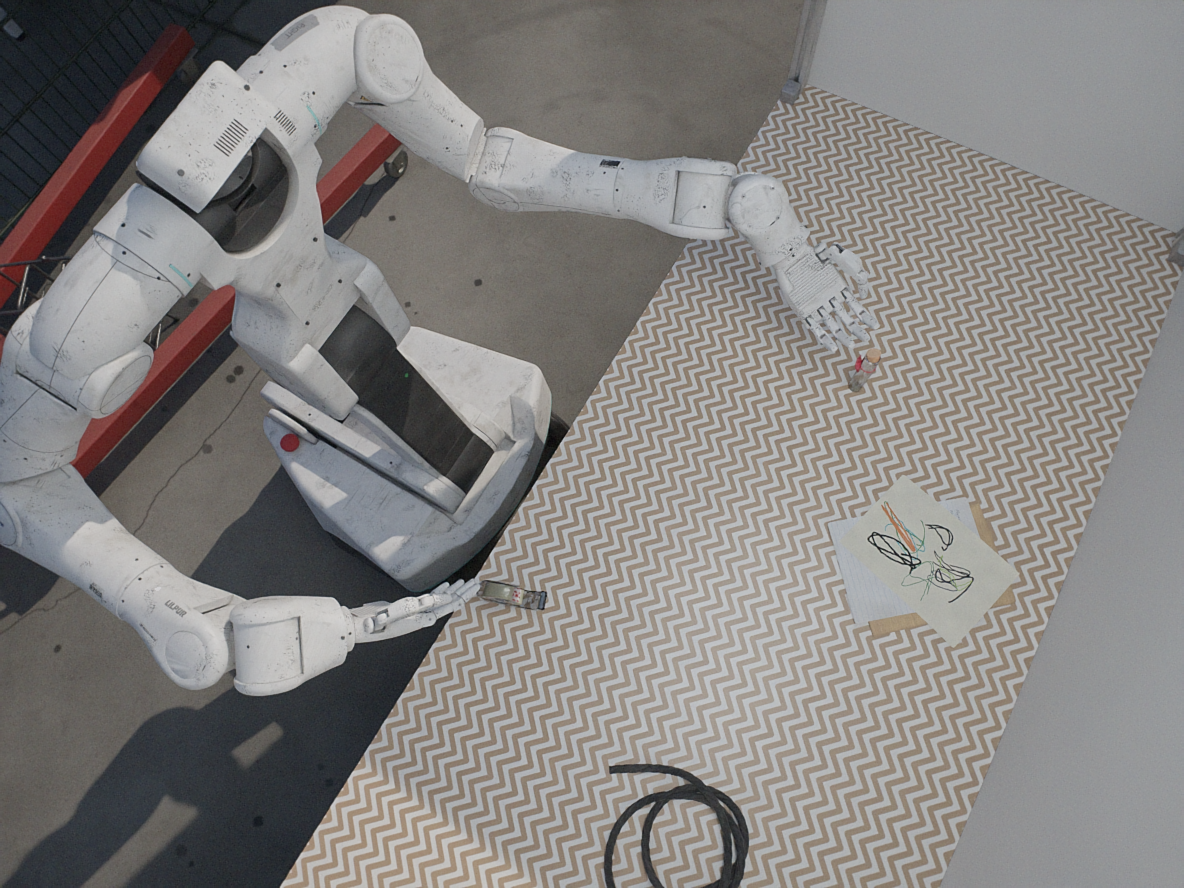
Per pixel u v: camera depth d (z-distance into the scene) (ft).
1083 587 3.248
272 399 5.168
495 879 3.202
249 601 2.796
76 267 2.335
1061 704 2.917
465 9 8.357
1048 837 2.534
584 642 3.511
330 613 2.846
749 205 3.143
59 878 5.626
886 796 3.218
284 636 2.713
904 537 3.563
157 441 6.806
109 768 5.879
